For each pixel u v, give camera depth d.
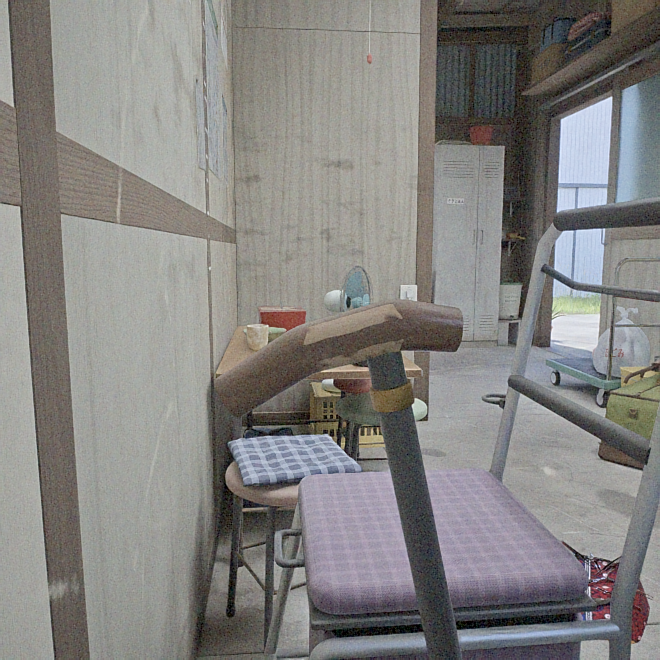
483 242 5.019
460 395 3.460
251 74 2.631
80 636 0.503
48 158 0.448
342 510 0.763
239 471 1.227
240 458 1.236
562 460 2.379
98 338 0.576
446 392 3.534
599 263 10.168
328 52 2.650
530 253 5.326
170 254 0.989
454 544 0.673
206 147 1.539
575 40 3.953
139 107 0.766
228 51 2.385
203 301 1.447
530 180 5.300
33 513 0.414
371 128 2.714
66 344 0.483
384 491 0.823
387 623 0.589
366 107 2.699
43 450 0.431
